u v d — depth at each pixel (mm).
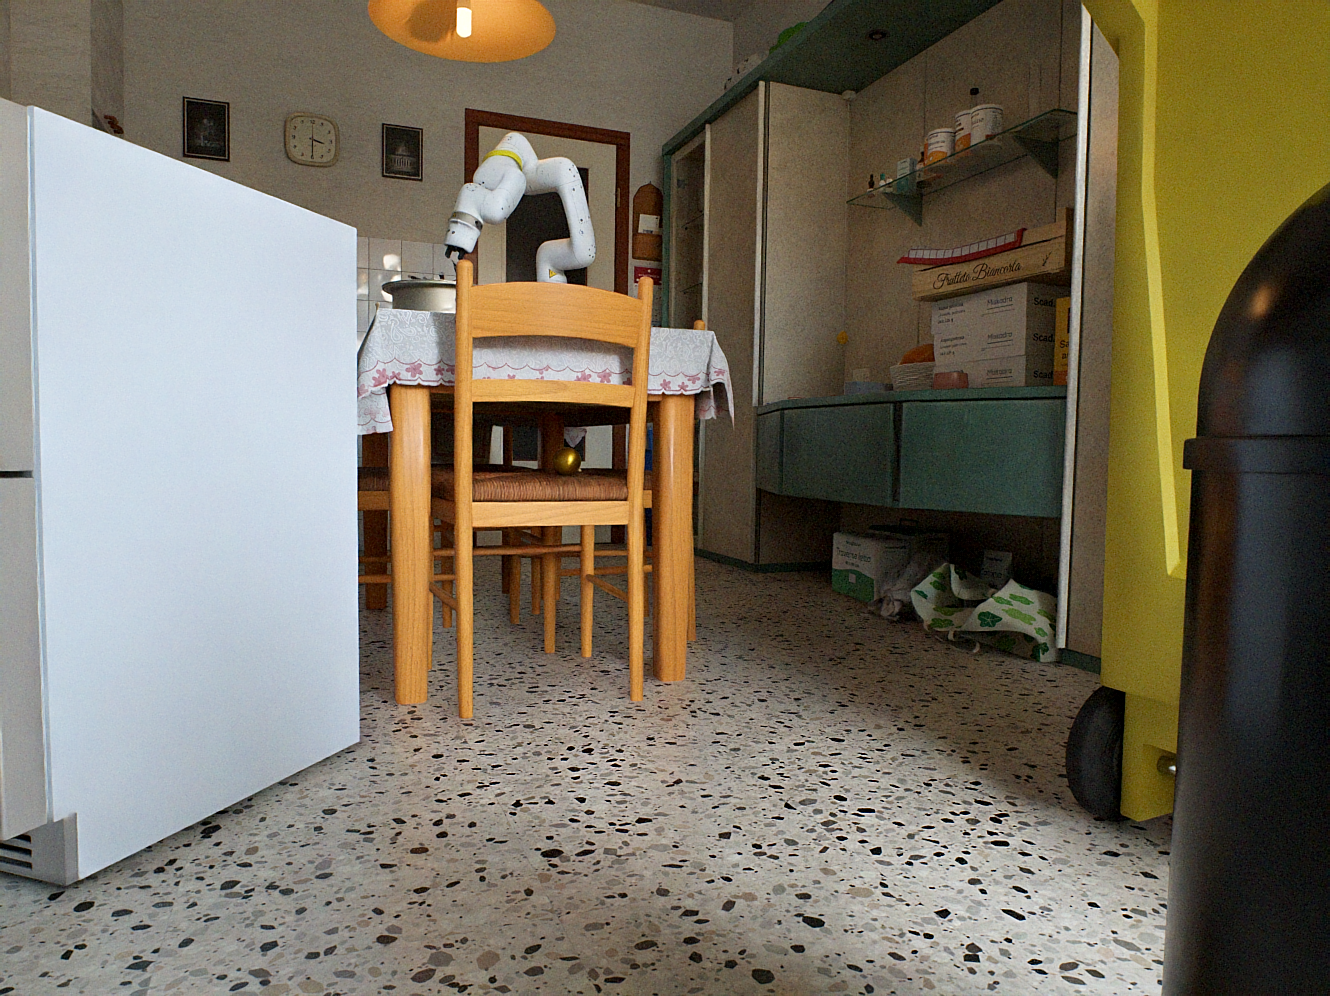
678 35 4718
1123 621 1163
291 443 1300
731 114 3886
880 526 3275
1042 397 2207
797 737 1604
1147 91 1110
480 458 3077
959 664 2176
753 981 862
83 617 985
